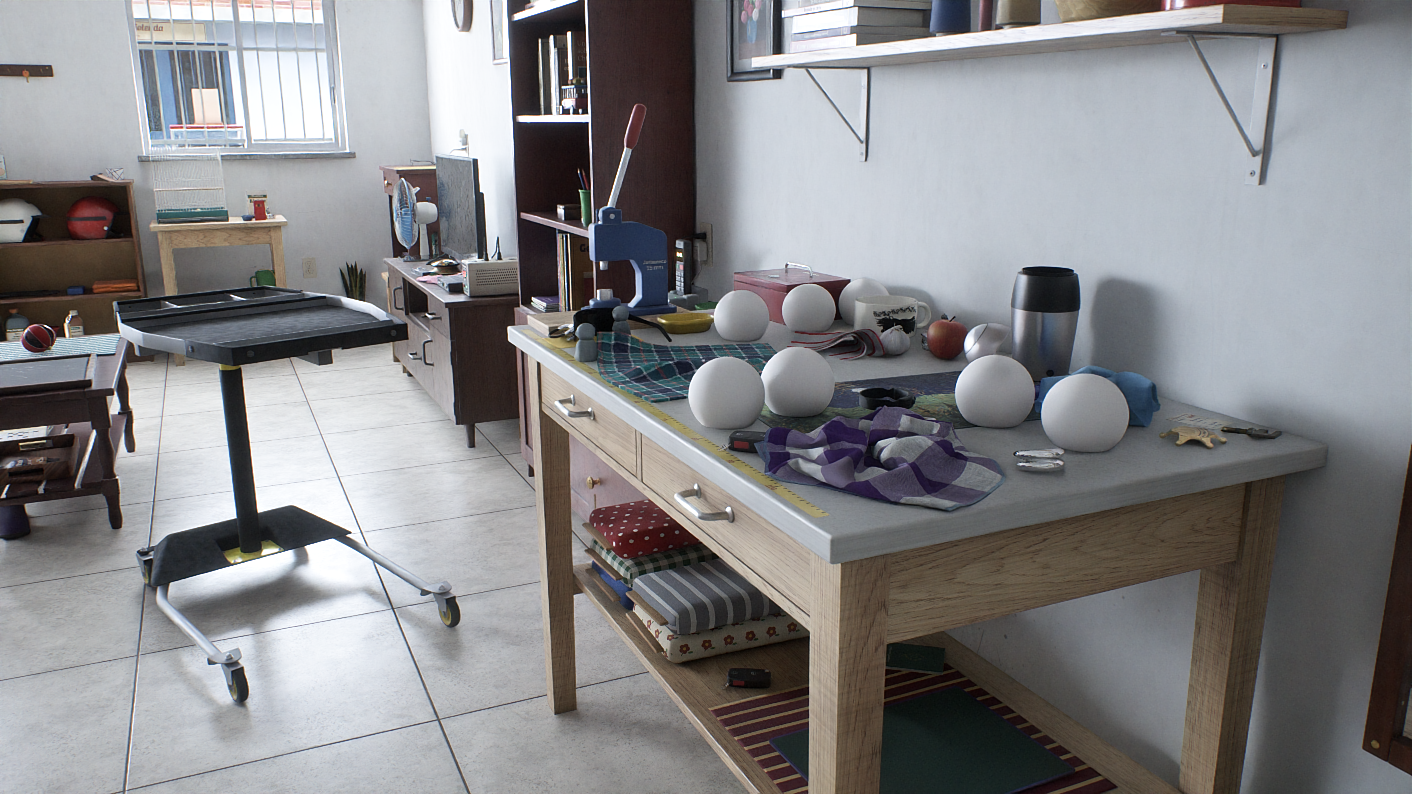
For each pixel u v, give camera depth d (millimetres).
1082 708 1755
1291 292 1335
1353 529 1294
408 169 5328
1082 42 1436
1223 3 1194
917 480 1137
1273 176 1340
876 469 1169
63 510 3407
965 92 1854
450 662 2439
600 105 2736
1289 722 1404
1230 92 1383
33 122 5287
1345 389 1284
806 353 1427
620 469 1674
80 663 2444
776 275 2154
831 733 1134
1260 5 1184
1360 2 1218
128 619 2658
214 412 4543
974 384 1365
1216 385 1451
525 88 3400
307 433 4230
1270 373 1374
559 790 1971
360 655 2473
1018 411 1359
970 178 1867
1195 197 1449
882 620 1114
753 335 1918
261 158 5700
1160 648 1590
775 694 1712
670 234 2894
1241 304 1402
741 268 2708
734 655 1840
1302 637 1373
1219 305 1432
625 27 2718
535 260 3537
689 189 2887
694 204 2925
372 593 2797
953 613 1163
